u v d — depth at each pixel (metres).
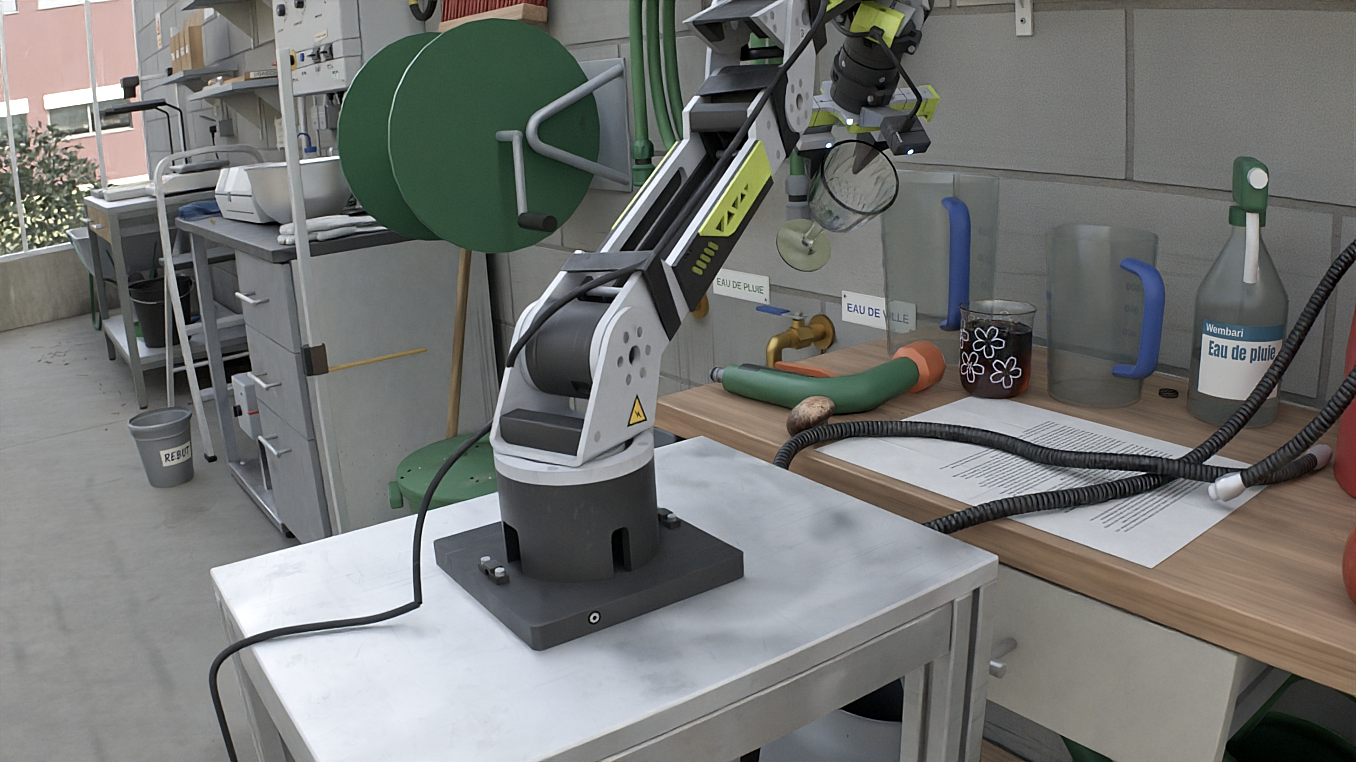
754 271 1.646
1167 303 1.073
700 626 0.565
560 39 1.963
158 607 2.372
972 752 0.658
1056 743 1.323
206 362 3.924
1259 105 0.929
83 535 2.808
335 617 0.590
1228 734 0.655
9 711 1.893
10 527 2.872
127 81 4.503
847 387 0.990
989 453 0.882
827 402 0.941
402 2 2.397
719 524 0.695
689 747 0.509
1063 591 0.710
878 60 0.932
